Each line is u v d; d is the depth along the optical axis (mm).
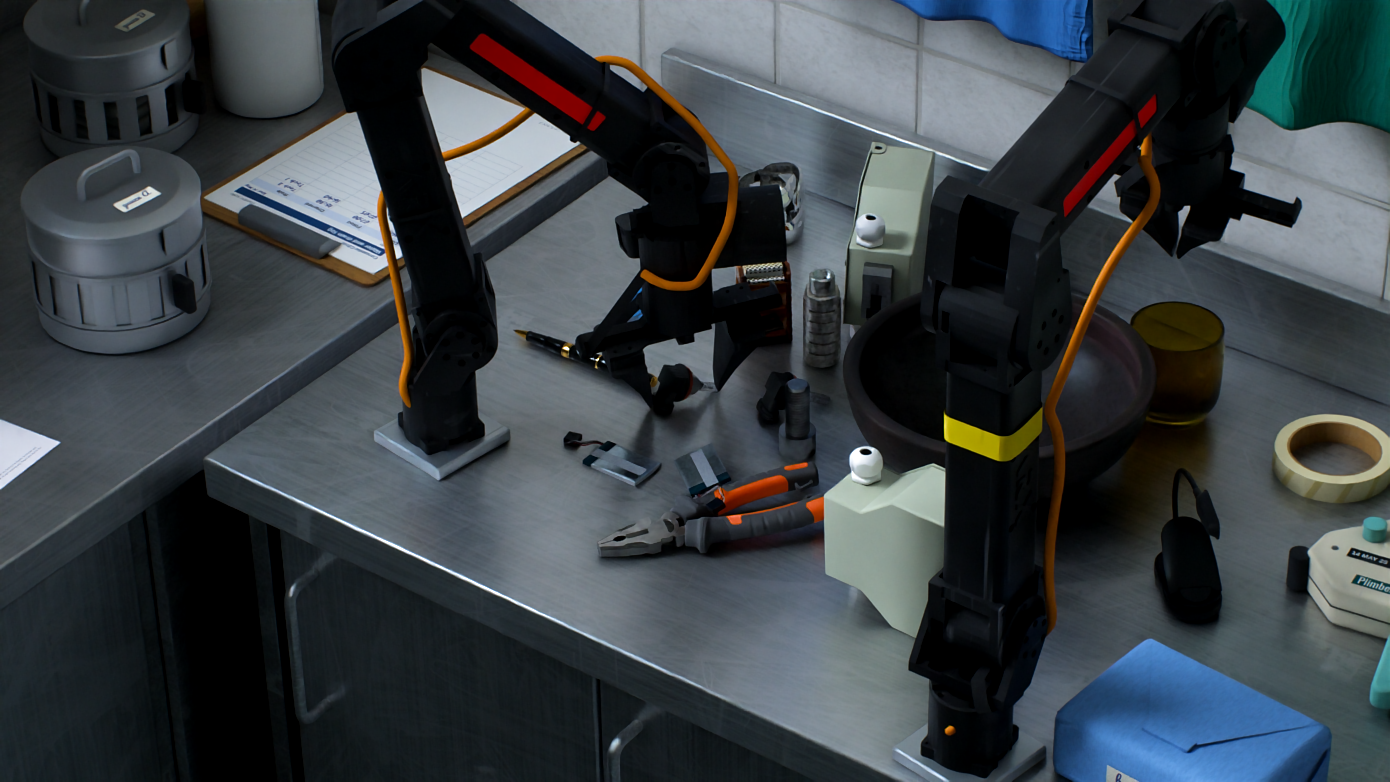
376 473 2909
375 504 2874
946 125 3144
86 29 3269
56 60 3255
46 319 3069
